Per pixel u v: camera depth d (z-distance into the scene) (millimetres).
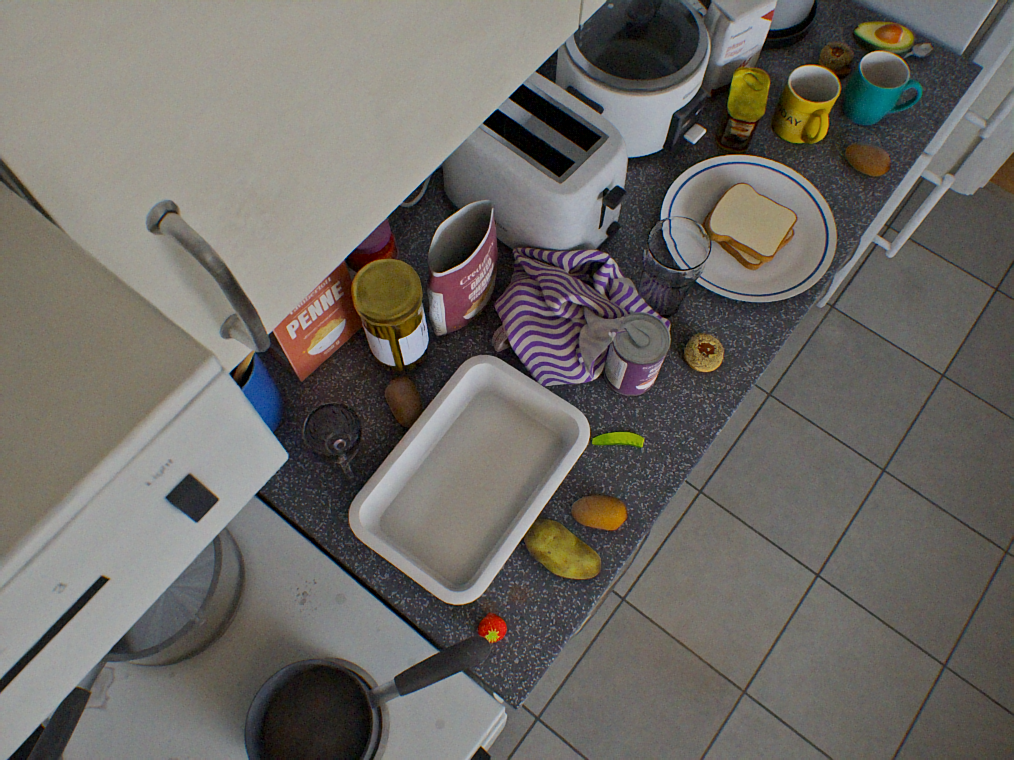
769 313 1212
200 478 355
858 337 2213
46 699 359
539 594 1049
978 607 1929
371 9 490
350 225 617
